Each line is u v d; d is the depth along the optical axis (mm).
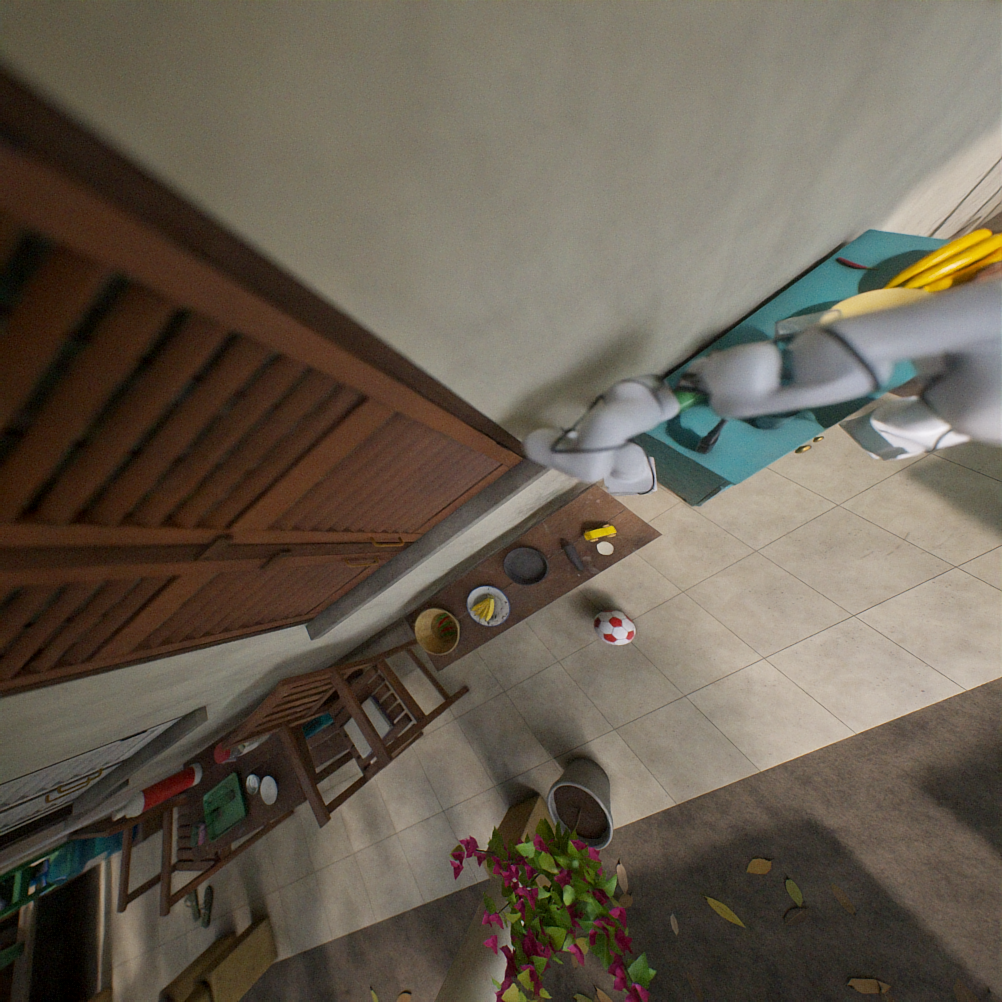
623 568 1598
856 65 431
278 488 541
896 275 707
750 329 857
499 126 296
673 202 463
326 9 206
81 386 310
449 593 1511
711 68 345
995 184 1041
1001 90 640
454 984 899
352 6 209
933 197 887
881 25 402
